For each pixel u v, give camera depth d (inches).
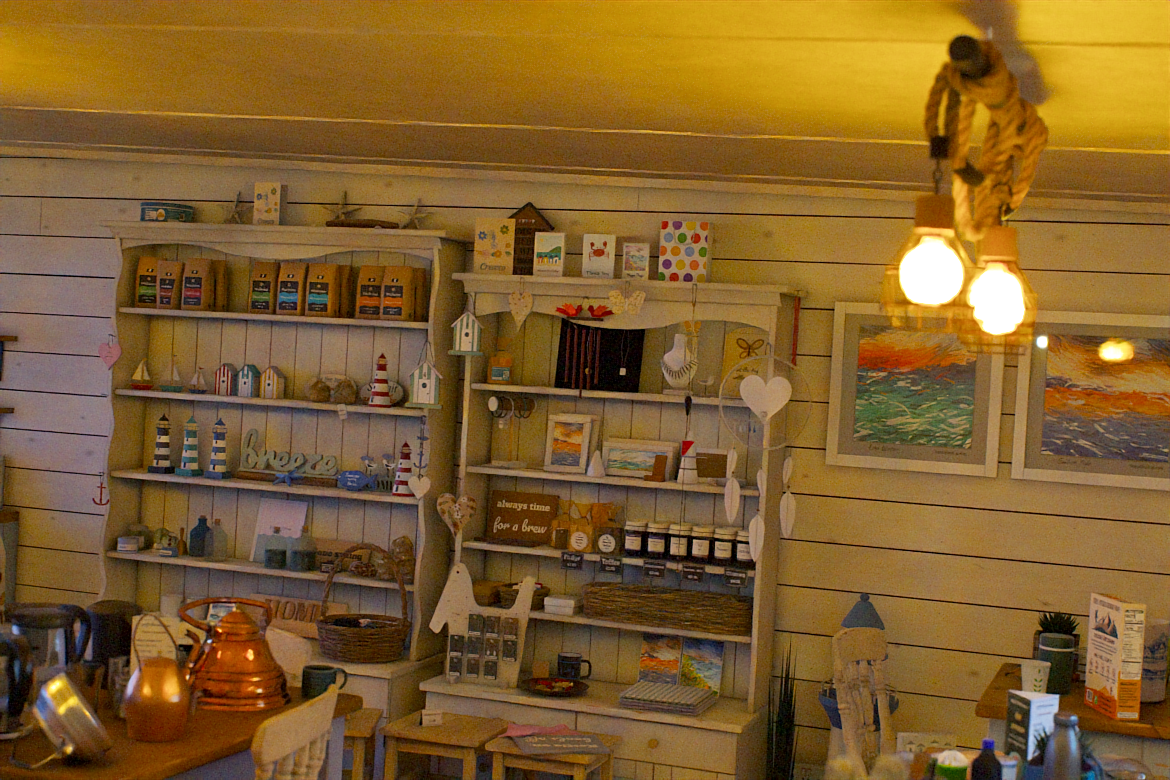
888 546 213.60
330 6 119.93
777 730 208.87
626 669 225.04
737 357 218.33
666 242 216.38
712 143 180.18
